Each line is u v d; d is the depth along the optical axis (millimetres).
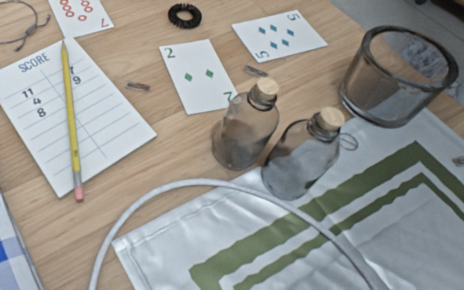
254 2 518
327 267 321
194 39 476
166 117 408
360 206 351
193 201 354
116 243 331
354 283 313
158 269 319
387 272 318
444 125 403
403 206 351
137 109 414
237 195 357
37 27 488
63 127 394
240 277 316
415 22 1558
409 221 343
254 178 367
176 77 439
